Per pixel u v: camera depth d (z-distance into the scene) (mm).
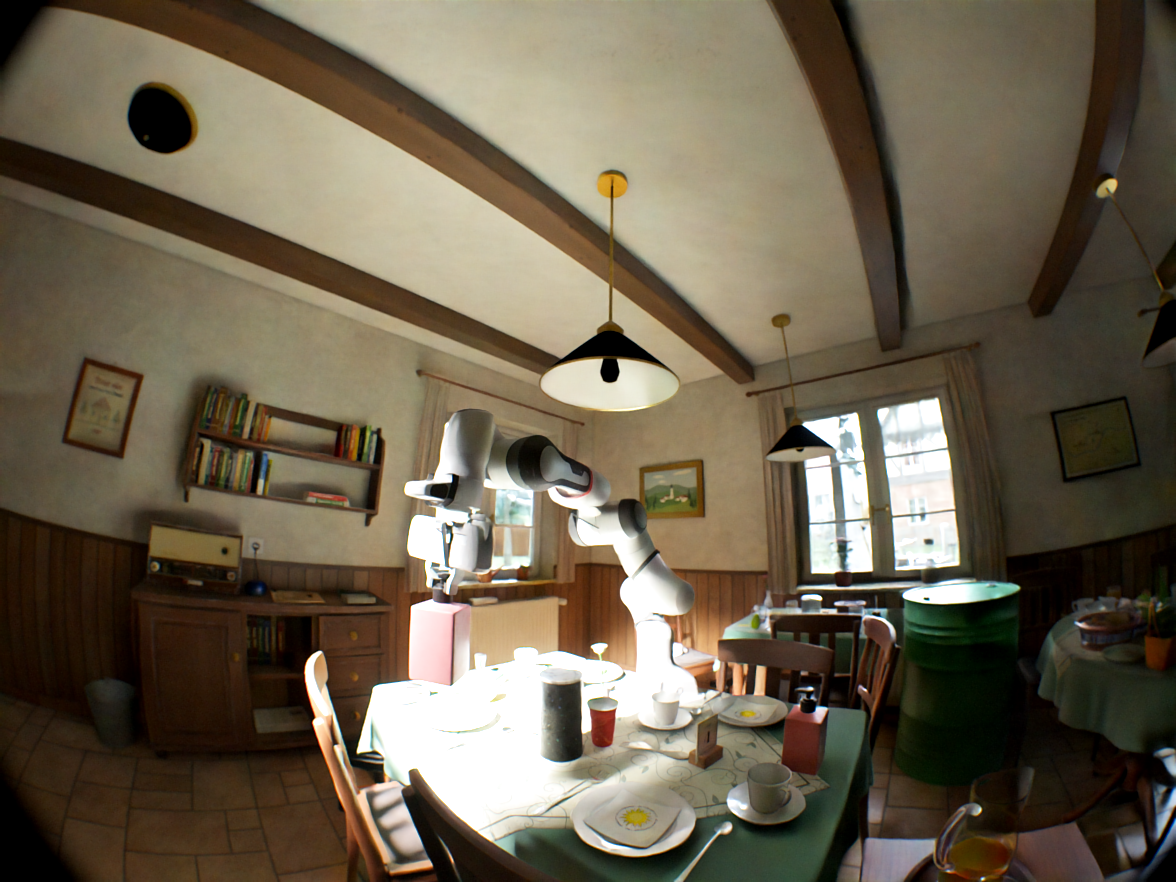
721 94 957
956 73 665
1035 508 1490
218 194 1083
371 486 2135
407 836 568
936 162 1017
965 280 1633
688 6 693
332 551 1921
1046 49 419
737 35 759
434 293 2039
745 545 2684
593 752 716
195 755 833
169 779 604
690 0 675
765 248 1661
